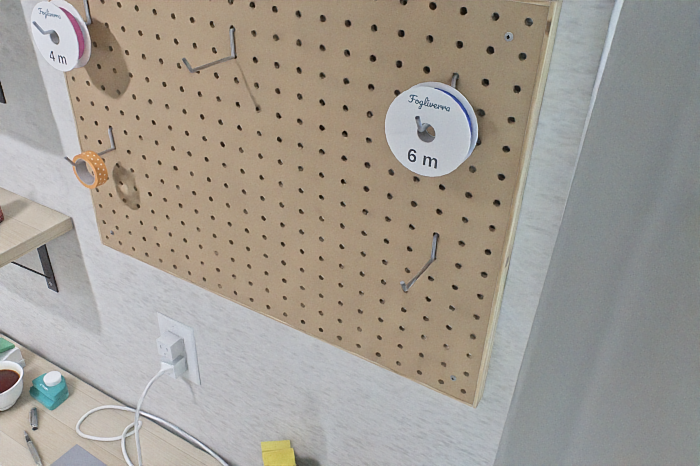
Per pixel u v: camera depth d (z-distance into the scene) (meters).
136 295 0.961
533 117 0.492
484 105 0.508
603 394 0.543
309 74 0.582
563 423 0.575
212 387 0.969
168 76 0.678
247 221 0.719
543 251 0.566
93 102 0.765
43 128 0.885
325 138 0.606
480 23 0.479
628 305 0.497
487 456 0.724
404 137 0.502
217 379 0.951
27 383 1.160
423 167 0.504
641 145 0.421
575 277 0.470
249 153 0.668
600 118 0.393
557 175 0.526
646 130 0.415
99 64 0.732
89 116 0.781
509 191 0.531
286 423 0.908
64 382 1.128
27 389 1.148
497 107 0.503
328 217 0.651
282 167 0.653
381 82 0.547
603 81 0.377
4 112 0.917
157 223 0.810
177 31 0.642
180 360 0.952
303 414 0.876
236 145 0.673
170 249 0.822
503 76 0.489
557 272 0.459
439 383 0.679
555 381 0.535
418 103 0.482
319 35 0.557
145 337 1.005
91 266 0.990
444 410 0.726
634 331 0.495
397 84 0.539
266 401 0.909
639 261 0.477
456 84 0.512
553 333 0.498
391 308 0.664
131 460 1.028
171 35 0.648
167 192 0.770
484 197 0.546
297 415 0.885
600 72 0.460
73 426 1.082
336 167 0.616
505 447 0.567
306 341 0.799
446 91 0.481
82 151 0.822
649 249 0.468
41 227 0.922
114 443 1.055
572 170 0.518
